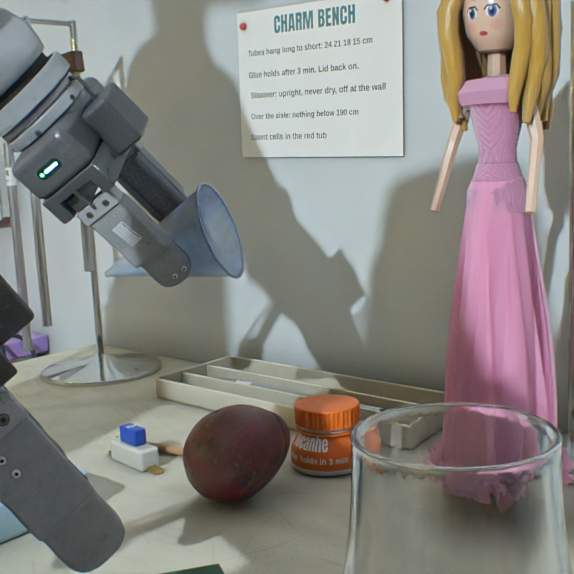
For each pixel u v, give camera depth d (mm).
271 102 931
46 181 567
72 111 573
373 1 828
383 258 870
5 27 561
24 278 1027
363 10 836
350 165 879
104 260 1172
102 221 589
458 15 562
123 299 1158
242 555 561
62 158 557
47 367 1063
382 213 863
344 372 926
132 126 579
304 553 560
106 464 737
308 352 956
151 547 579
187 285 1070
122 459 732
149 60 1052
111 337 1188
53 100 563
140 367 1033
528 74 541
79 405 915
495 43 550
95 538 372
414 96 818
